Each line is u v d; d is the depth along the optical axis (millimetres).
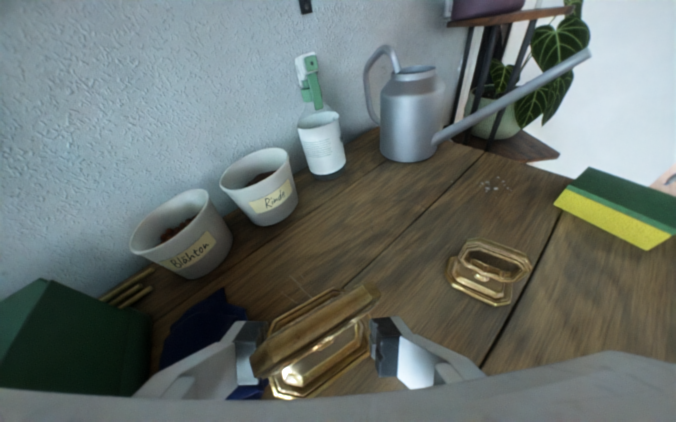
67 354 127
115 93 216
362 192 326
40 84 174
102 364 146
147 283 279
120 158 248
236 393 135
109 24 187
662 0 587
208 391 55
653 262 156
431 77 279
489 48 378
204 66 260
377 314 188
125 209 278
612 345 127
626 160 853
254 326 76
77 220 244
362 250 245
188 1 217
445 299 183
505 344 147
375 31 400
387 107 318
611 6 701
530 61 1042
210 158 326
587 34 358
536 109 461
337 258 244
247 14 260
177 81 250
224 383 60
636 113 766
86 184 235
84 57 186
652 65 673
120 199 268
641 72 706
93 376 135
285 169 278
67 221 237
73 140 209
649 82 698
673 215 151
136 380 165
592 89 866
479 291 175
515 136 594
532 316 155
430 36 508
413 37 473
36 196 207
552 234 203
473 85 1282
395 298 195
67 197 228
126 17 192
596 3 734
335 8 329
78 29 174
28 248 221
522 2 355
